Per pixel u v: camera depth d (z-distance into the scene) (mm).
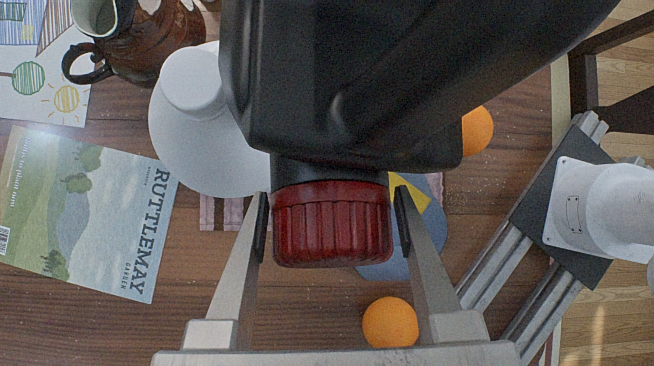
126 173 532
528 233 525
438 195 559
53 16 530
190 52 230
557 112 888
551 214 522
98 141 535
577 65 895
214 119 257
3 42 525
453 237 565
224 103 250
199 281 540
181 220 540
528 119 577
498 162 572
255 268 152
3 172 519
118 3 337
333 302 552
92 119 535
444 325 114
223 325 117
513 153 574
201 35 462
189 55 230
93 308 529
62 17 531
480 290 532
